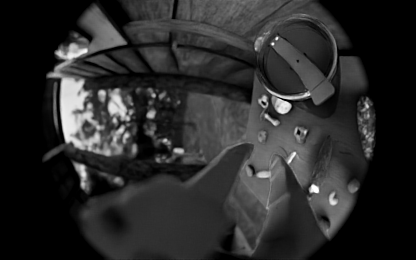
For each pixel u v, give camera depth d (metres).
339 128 0.061
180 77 0.756
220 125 2.041
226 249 0.922
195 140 4.312
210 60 0.437
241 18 0.128
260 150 0.275
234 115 1.567
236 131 1.486
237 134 1.478
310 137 0.127
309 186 0.101
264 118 0.262
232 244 0.862
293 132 0.172
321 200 0.059
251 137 0.323
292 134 0.175
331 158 0.071
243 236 0.763
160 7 0.092
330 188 0.052
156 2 0.073
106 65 0.338
